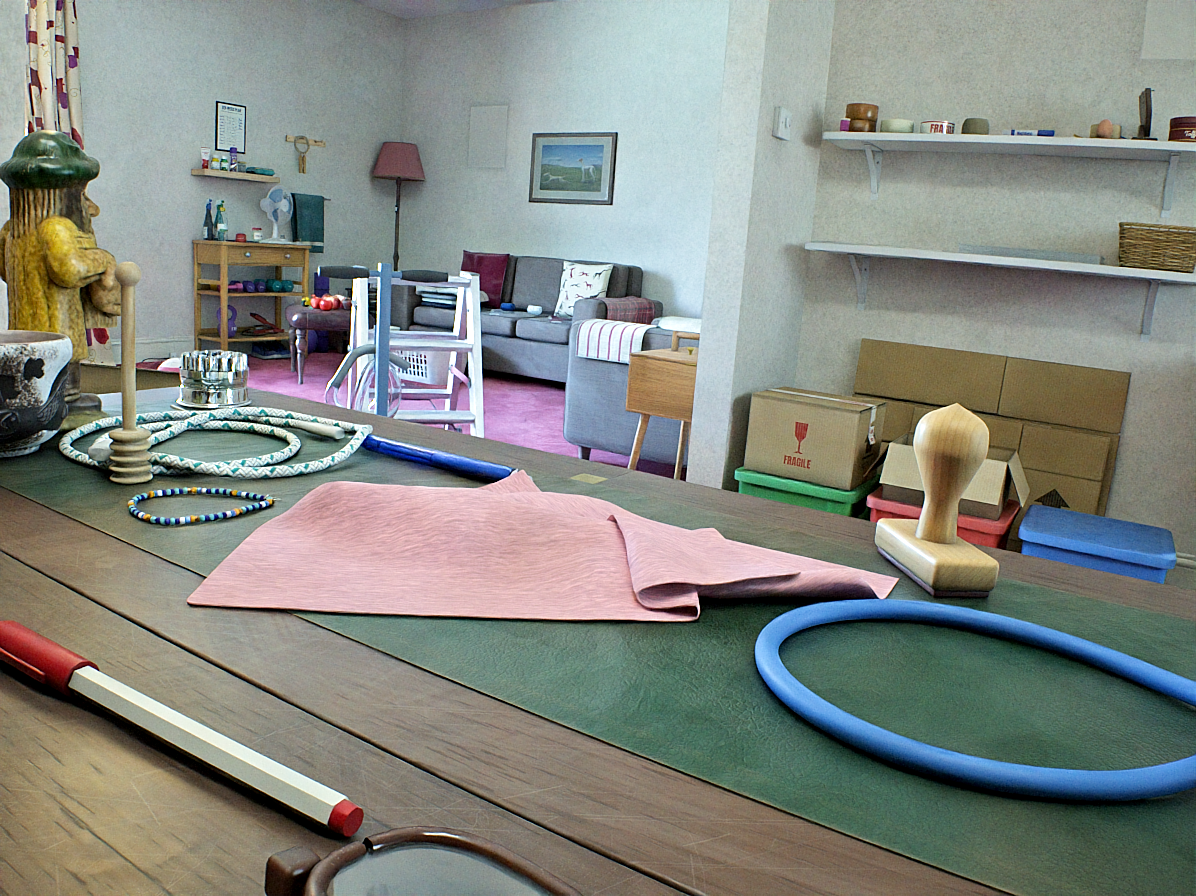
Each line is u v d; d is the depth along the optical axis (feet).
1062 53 8.159
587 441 12.132
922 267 9.177
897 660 0.989
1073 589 1.272
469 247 22.719
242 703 0.793
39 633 0.886
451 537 1.179
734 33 8.045
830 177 9.551
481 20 21.526
